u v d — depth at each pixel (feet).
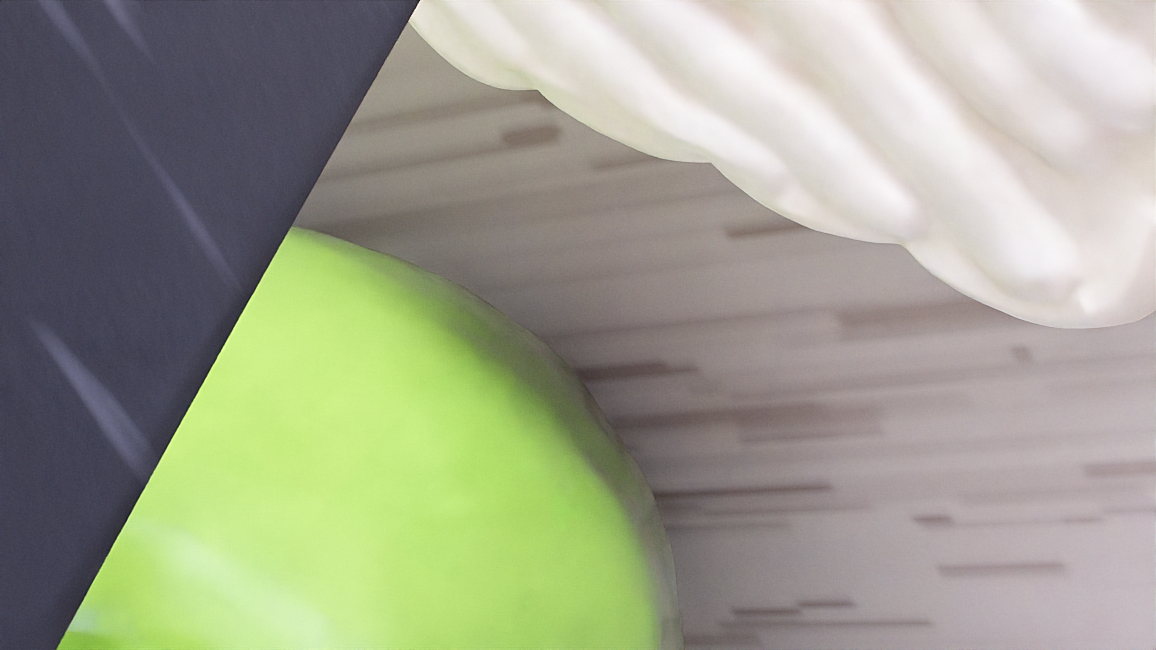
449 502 0.426
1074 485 0.479
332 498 0.417
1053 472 0.480
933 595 0.522
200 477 0.408
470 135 0.503
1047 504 0.487
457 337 0.453
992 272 0.357
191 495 0.406
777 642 0.560
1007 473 0.487
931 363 0.478
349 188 0.533
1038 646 0.515
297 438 0.420
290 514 0.413
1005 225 0.348
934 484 0.500
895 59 0.341
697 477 0.536
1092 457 0.472
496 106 0.494
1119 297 0.347
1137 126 0.328
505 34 0.376
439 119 0.505
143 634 0.403
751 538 0.540
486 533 0.427
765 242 0.480
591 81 0.372
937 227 0.358
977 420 0.482
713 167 0.475
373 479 0.422
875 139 0.353
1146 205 0.336
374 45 0.179
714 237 0.487
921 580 0.521
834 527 0.524
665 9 0.355
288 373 0.426
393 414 0.430
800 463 0.516
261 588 0.407
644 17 0.358
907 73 0.342
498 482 0.433
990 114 0.339
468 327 0.461
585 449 0.460
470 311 0.468
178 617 0.403
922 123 0.345
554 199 0.503
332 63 0.172
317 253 0.457
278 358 0.428
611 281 0.510
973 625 0.521
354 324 0.441
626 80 0.368
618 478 0.468
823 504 0.521
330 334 0.436
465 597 0.421
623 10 0.359
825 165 0.359
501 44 0.377
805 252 0.477
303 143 0.164
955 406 0.482
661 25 0.358
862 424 0.499
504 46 0.377
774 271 0.484
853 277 0.474
